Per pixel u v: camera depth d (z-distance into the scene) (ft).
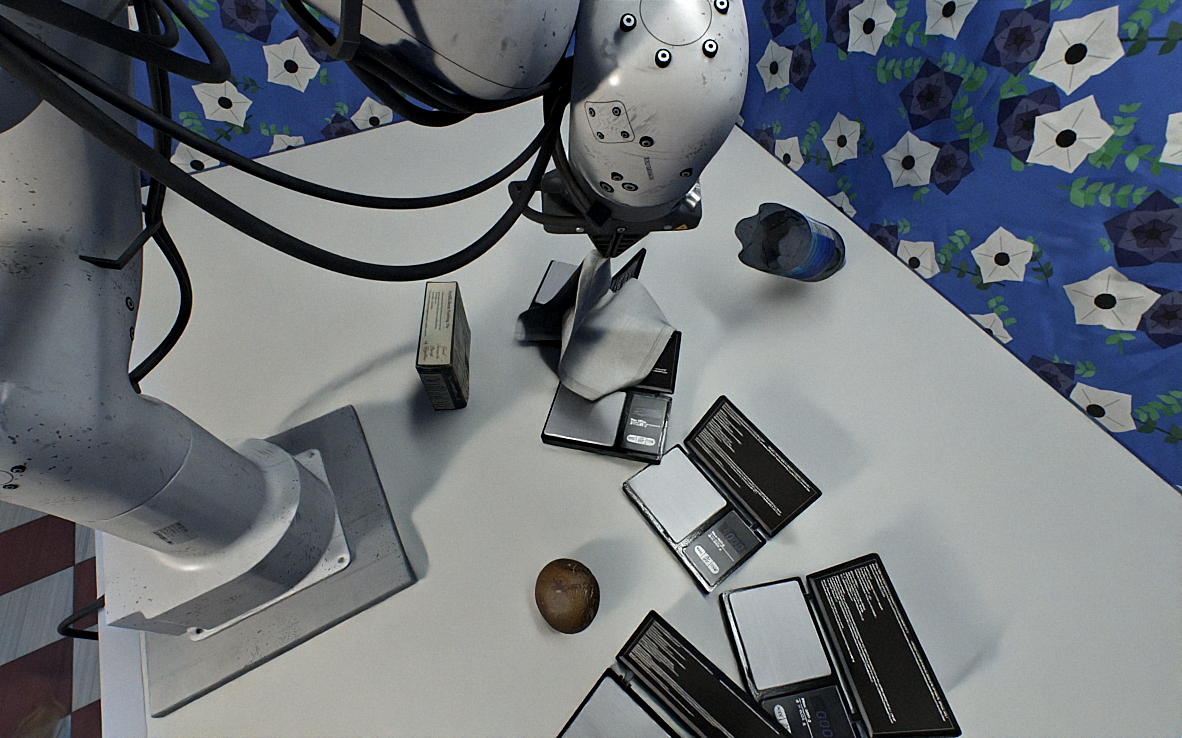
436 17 0.480
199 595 1.178
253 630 1.358
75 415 0.801
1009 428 1.838
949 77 1.829
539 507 1.616
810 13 2.196
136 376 1.095
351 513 1.538
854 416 1.842
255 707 1.304
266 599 1.365
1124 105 1.466
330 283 2.102
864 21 2.011
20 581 3.976
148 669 1.301
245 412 1.763
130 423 0.889
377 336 1.962
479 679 1.355
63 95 0.395
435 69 0.543
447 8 0.474
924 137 1.988
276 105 2.409
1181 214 1.453
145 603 1.164
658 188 0.810
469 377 1.874
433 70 0.546
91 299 0.886
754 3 2.425
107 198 0.911
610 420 1.708
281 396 1.803
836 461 1.742
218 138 2.392
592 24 0.642
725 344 2.001
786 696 1.318
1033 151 1.699
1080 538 1.624
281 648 1.339
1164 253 1.517
